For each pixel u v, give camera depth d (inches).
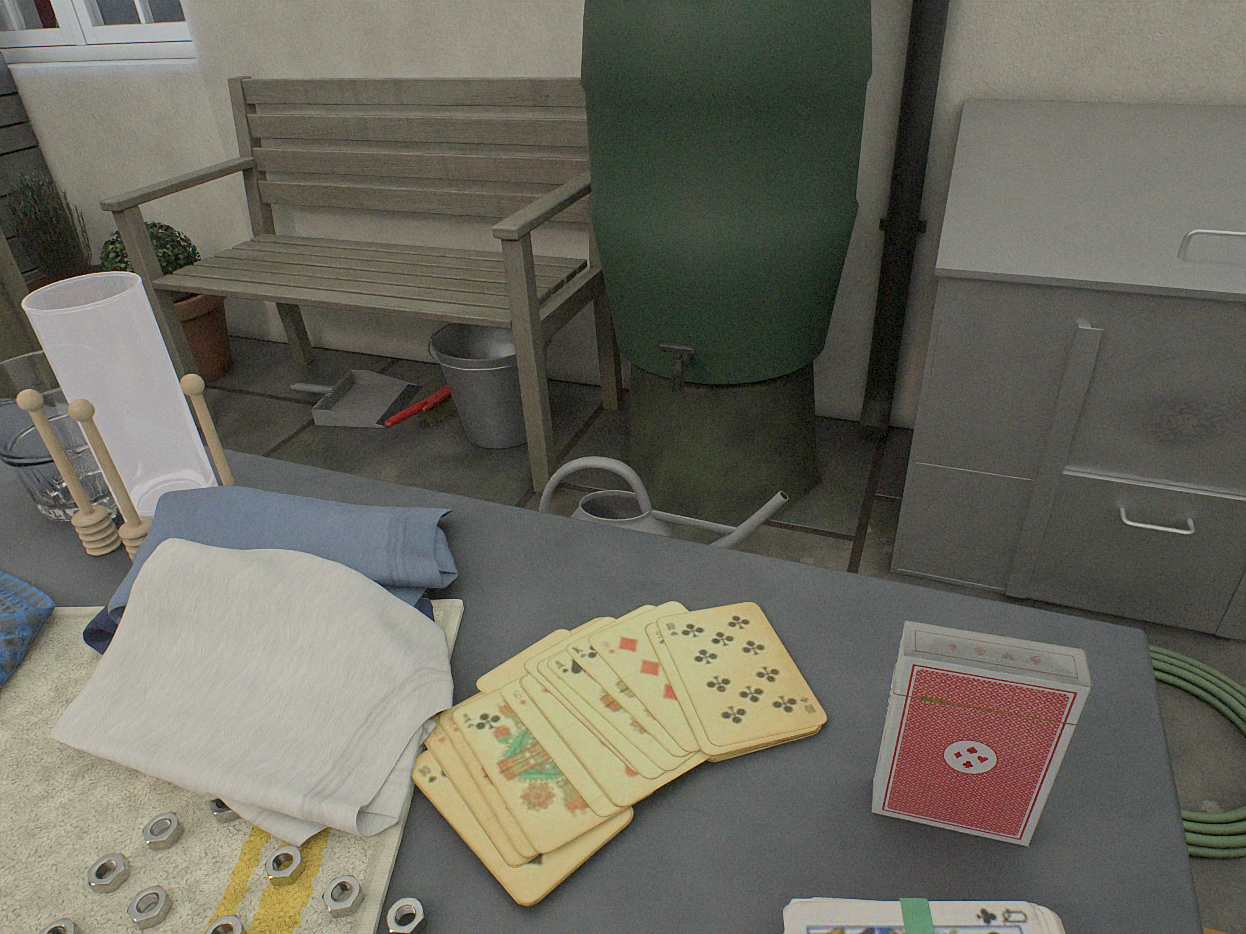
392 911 11.60
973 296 49.56
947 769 11.86
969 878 11.90
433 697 14.48
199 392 17.76
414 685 14.52
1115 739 13.81
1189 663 52.25
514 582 18.01
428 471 77.79
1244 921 39.34
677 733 14.04
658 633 16.15
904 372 77.73
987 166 55.88
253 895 11.98
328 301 70.82
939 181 67.79
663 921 11.59
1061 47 59.87
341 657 14.65
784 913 10.97
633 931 11.49
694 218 54.32
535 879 11.96
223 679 14.64
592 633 16.19
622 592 17.57
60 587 18.52
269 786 12.61
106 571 18.95
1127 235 48.19
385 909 11.90
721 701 14.62
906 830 12.60
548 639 16.16
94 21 96.43
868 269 73.81
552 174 75.60
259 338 107.20
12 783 13.81
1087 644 15.68
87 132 99.03
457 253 80.23
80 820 13.15
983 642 11.07
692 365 61.55
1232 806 44.60
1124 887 11.65
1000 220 51.00
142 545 17.96
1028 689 10.63
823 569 17.91
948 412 54.08
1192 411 48.41
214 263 81.38
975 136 59.12
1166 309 46.03
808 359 63.92
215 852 12.59
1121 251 47.16
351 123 81.00
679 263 56.31
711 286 56.84
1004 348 50.53
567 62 73.68
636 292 60.18
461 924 11.67
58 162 103.54
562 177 75.40
